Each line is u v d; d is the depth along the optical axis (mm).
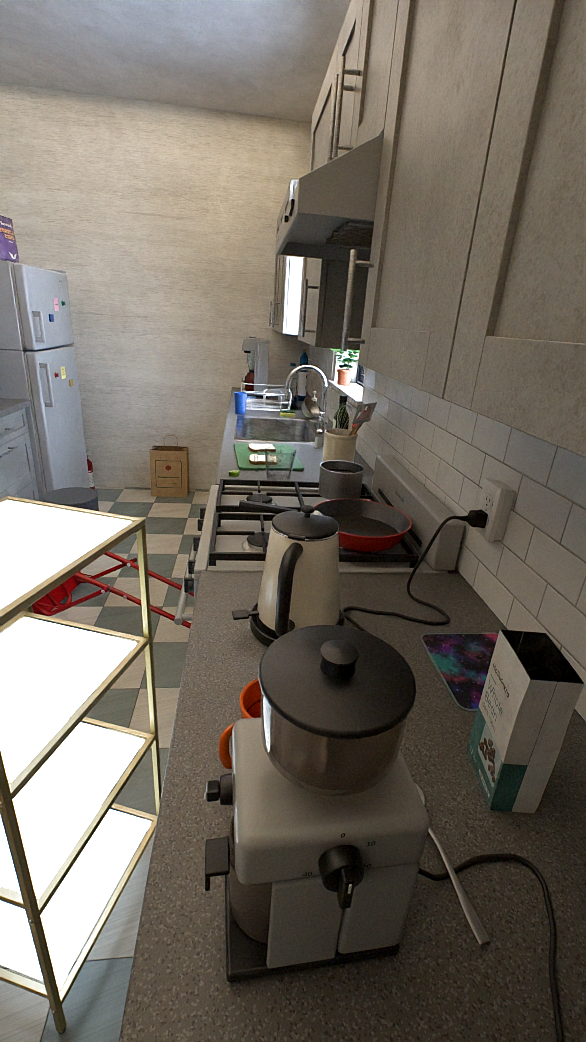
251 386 3720
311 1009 404
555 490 815
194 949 437
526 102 389
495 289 432
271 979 421
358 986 421
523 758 551
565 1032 402
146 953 432
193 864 504
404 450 1572
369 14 916
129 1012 395
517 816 581
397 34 733
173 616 2277
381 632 912
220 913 465
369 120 892
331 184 823
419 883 503
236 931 437
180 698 720
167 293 3629
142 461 4117
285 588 733
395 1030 396
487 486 975
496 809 586
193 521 3599
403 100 722
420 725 704
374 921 409
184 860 508
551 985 428
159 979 416
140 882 1305
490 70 448
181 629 2362
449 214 550
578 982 434
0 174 3237
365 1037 391
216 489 1597
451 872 502
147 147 3266
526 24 391
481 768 616
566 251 348
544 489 844
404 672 373
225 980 418
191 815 554
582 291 331
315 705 334
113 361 3777
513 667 548
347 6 2079
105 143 3232
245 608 955
